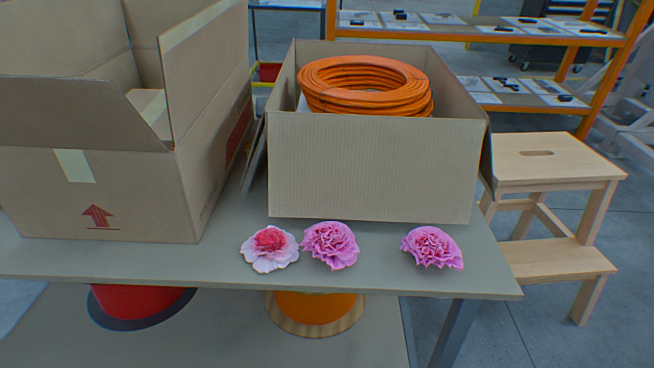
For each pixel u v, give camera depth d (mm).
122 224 694
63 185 641
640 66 2825
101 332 1199
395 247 738
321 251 665
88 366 1107
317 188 730
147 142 564
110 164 612
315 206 741
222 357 1143
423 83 880
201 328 1223
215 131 805
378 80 1047
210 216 797
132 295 1169
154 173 621
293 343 1189
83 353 1140
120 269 667
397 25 2538
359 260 705
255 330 1223
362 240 751
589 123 2825
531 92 2974
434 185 724
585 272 1307
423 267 696
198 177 710
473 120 688
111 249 707
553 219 1583
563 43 2486
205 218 761
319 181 726
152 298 1215
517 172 1219
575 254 1376
